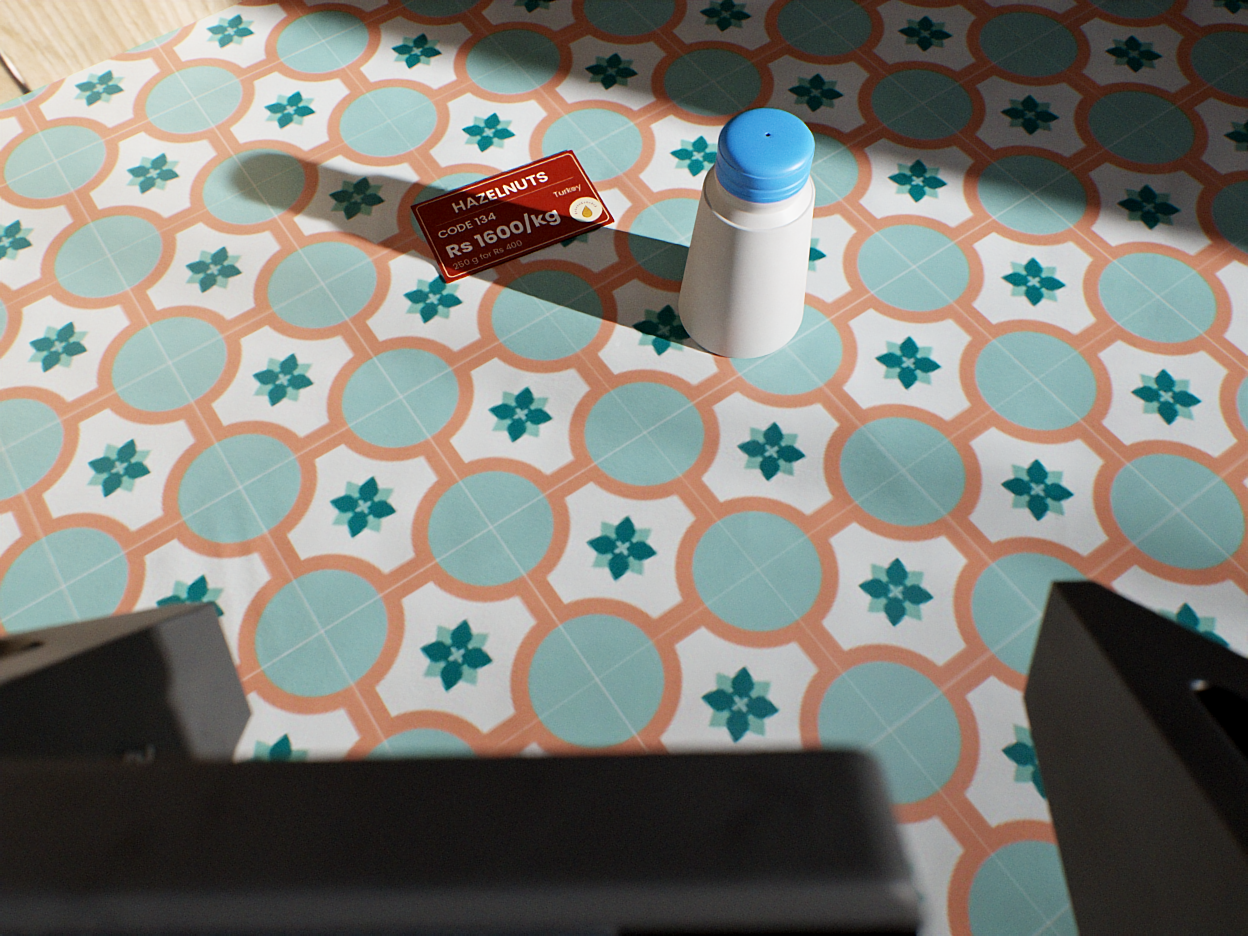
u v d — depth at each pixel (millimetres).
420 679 379
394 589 397
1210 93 517
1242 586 387
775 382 439
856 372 440
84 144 523
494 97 531
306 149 516
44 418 441
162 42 560
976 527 403
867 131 511
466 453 426
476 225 486
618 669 379
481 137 517
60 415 441
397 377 446
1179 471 412
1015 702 368
